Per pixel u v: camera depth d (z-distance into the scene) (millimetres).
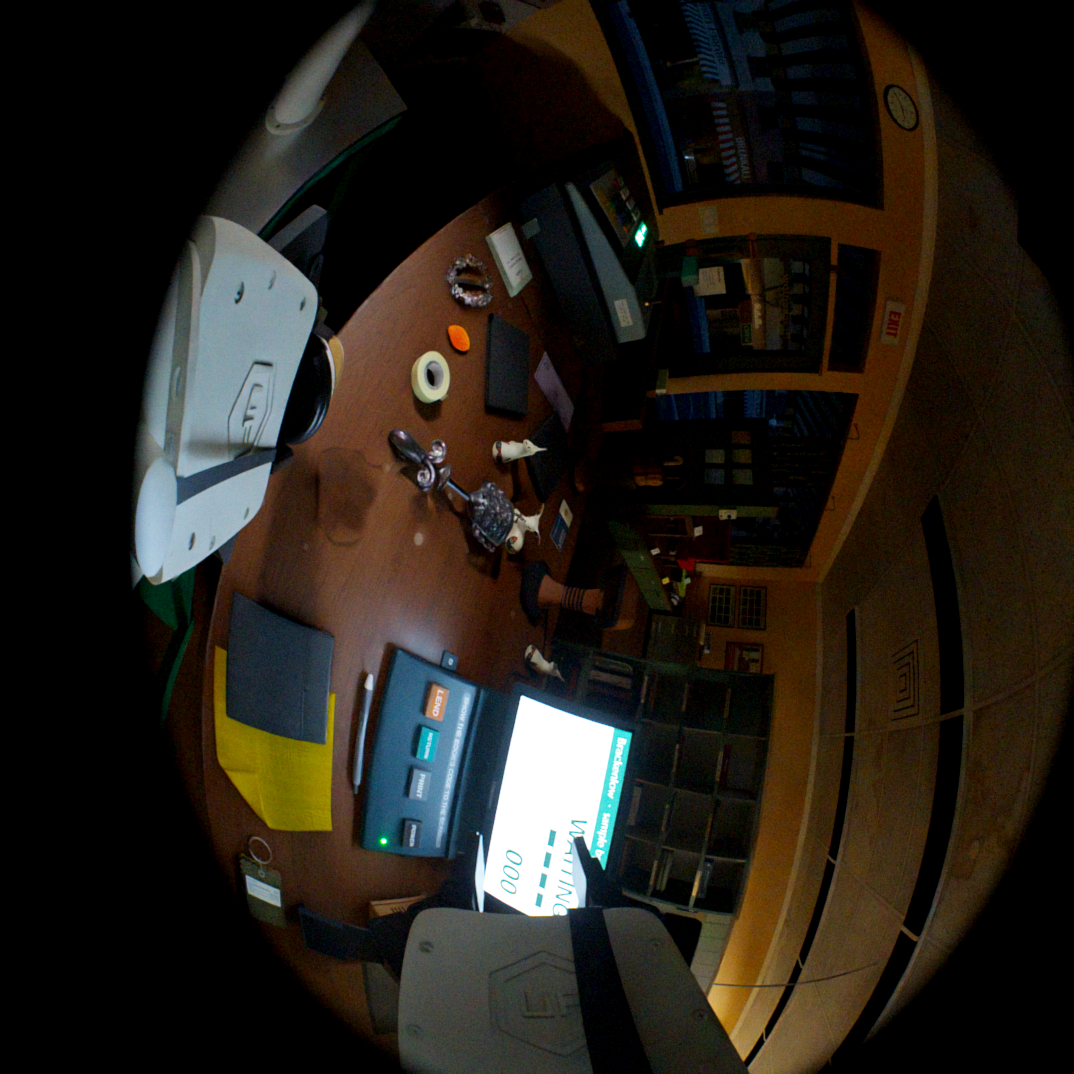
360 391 254
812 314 1682
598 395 850
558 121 1122
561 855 293
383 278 858
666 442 2760
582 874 111
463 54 604
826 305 1579
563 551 697
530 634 580
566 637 2424
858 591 2773
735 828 1325
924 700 1174
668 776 1618
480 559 458
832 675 3317
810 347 1877
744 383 2342
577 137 1205
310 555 205
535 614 574
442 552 386
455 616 406
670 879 1273
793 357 2001
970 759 507
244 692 98
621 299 624
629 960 52
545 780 341
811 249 1351
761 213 1319
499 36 575
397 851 222
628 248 606
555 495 661
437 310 343
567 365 687
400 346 297
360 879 165
